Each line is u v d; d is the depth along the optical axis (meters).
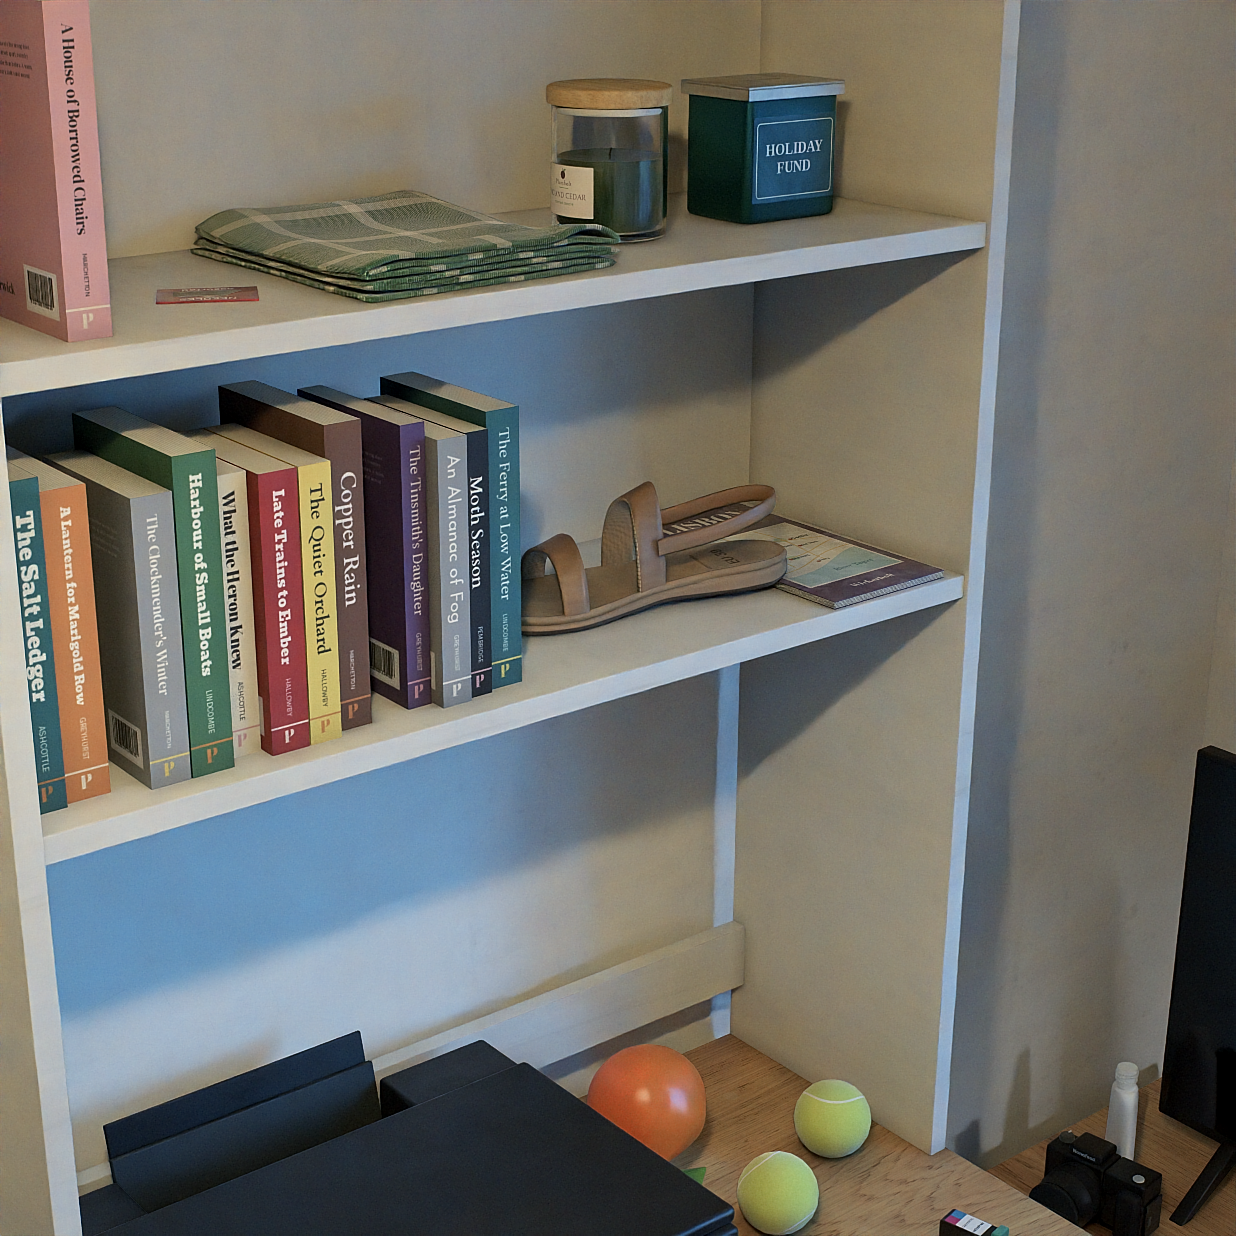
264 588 1.262
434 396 1.382
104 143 1.364
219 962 1.637
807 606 1.564
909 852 1.749
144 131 1.379
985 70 1.513
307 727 1.309
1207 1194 2.225
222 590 1.244
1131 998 2.473
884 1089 1.837
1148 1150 2.341
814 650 1.789
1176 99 2.083
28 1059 1.230
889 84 1.588
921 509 1.655
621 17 1.594
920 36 1.554
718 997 2.014
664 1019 1.975
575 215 1.437
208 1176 1.587
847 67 1.618
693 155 1.547
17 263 1.178
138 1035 1.608
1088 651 2.236
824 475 1.734
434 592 1.352
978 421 1.590
